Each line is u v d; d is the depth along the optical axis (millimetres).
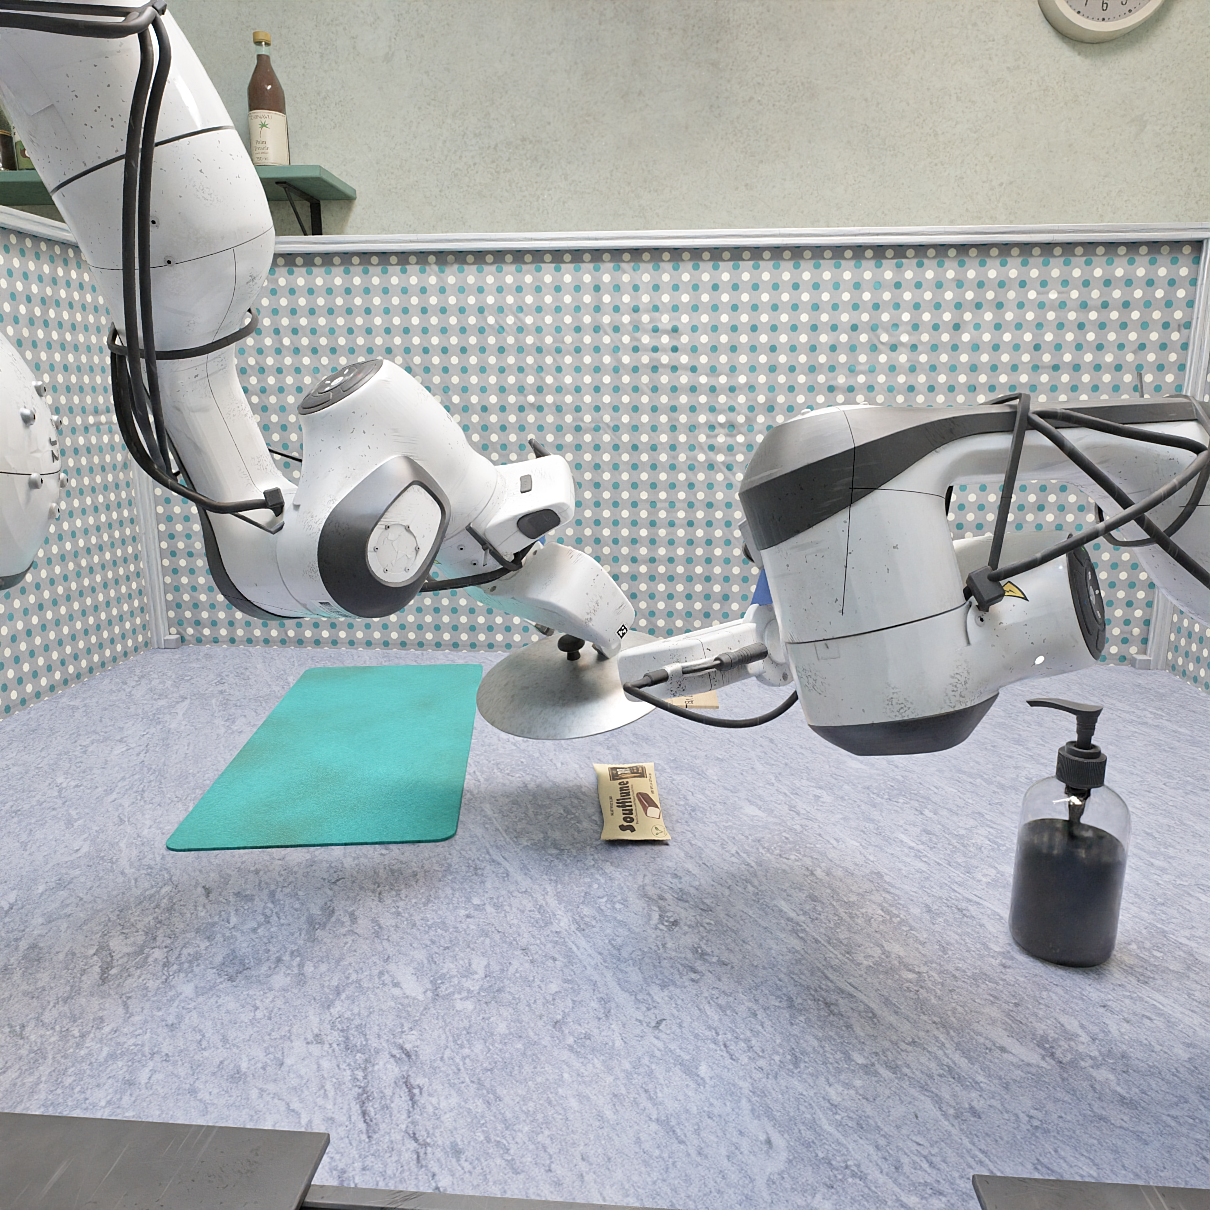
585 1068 536
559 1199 448
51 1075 531
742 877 749
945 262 1238
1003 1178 417
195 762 987
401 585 611
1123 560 1306
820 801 890
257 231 534
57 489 284
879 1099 512
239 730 1082
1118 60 1766
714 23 1803
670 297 1276
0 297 1102
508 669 813
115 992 605
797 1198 449
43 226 1153
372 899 717
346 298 1312
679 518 1344
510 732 747
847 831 828
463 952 648
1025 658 459
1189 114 1777
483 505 680
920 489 441
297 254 1304
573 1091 518
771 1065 538
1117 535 1299
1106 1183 414
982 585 444
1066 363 1254
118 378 571
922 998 598
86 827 837
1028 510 1301
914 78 1798
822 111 1823
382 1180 459
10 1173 420
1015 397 465
